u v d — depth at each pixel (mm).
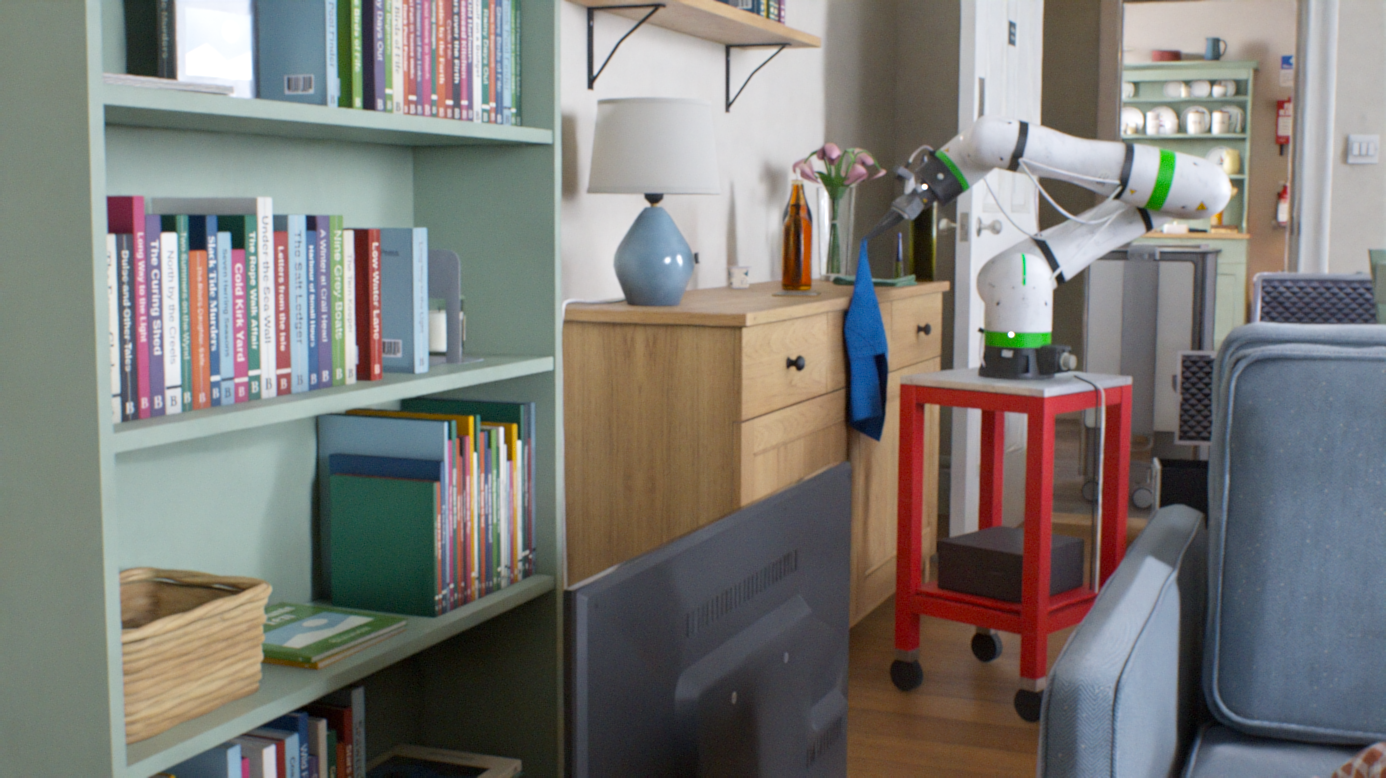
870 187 5084
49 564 1603
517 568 2456
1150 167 3203
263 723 1951
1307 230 4870
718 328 2847
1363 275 4218
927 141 5290
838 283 3912
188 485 2066
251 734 1924
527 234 2465
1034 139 3216
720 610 2021
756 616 2148
